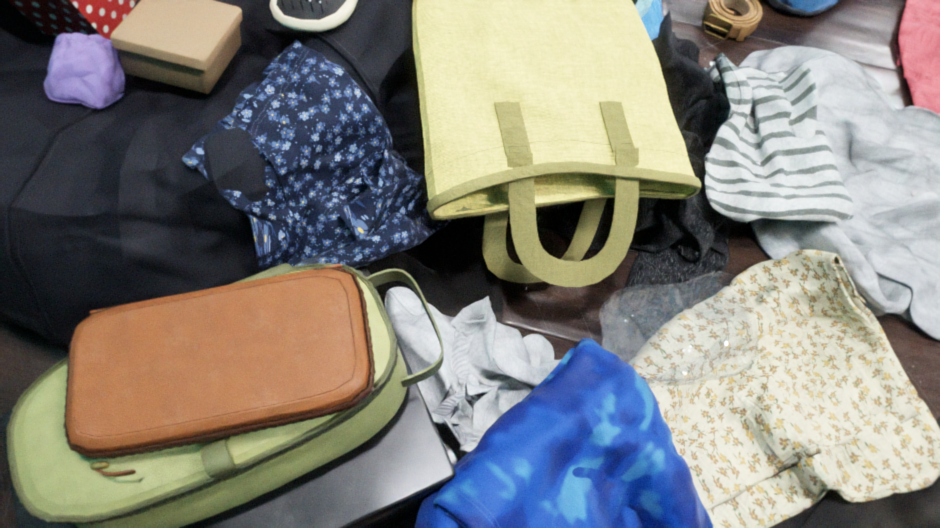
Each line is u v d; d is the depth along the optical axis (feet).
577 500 1.861
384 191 1.932
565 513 1.815
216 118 1.895
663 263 2.504
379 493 1.691
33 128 1.771
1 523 2.109
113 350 1.410
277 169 1.903
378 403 1.578
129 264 1.823
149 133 1.868
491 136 1.975
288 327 1.435
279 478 1.562
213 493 1.488
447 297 2.402
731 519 2.129
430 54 2.057
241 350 1.410
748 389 2.241
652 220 2.423
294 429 1.448
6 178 1.731
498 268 2.318
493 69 2.055
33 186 1.759
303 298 1.467
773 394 2.206
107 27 2.057
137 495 1.383
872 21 3.103
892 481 2.081
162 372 1.387
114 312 1.452
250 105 1.892
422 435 1.755
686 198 2.209
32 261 1.792
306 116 1.917
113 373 1.386
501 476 1.713
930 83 2.913
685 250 2.499
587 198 2.138
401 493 1.691
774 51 2.907
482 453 1.781
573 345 2.397
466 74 2.037
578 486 1.887
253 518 1.660
